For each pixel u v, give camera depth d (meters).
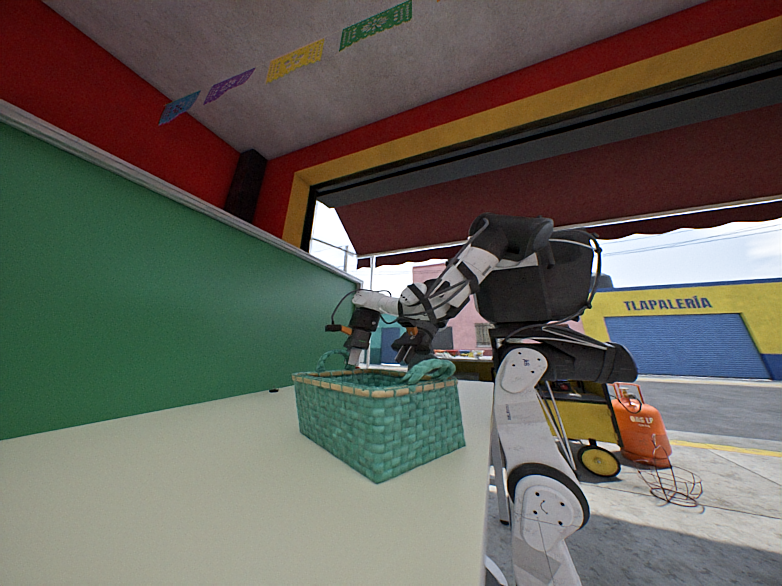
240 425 0.588
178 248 0.806
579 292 0.566
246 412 0.701
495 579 0.693
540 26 0.999
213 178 1.480
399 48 1.078
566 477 0.501
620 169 1.660
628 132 1.256
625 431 1.784
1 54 0.841
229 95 1.289
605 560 0.924
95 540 0.241
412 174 1.579
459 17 0.975
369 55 1.105
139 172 0.708
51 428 0.538
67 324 0.577
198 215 0.877
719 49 0.904
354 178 1.636
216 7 0.953
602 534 1.053
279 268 1.191
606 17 0.970
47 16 0.948
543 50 1.080
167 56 1.117
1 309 0.501
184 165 1.338
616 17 0.970
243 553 0.228
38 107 0.901
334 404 0.442
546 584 0.472
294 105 1.339
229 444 0.475
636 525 1.109
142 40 1.059
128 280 0.684
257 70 1.170
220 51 1.096
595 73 0.996
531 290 0.597
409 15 0.776
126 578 0.202
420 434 0.411
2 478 0.349
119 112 1.112
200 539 0.243
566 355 0.575
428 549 0.234
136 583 0.198
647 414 1.747
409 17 0.770
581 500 0.476
